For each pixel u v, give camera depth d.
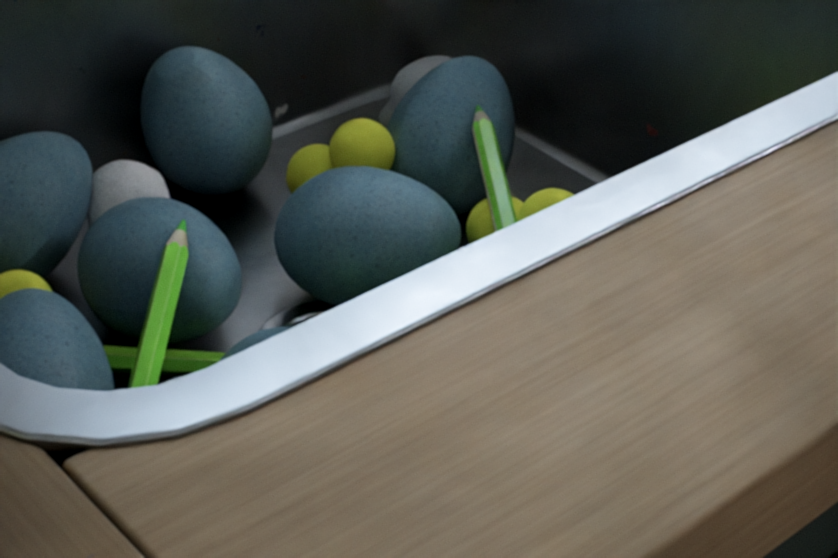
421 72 0.742
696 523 0.313
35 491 0.315
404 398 0.343
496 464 0.326
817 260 0.392
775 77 0.643
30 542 0.302
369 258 0.617
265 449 0.328
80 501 0.313
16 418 0.331
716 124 0.677
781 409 0.342
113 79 0.696
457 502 0.316
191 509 0.312
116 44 0.689
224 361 0.349
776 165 0.431
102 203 0.651
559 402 0.343
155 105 0.676
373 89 0.807
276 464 0.324
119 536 0.305
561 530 0.310
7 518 0.308
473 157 0.681
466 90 0.687
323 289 0.629
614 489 0.320
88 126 0.698
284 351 0.353
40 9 0.655
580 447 0.331
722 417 0.340
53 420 0.330
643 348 0.360
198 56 0.676
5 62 0.654
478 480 0.321
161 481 0.318
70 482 0.318
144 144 0.724
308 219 0.622
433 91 0.688
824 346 0.362
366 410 0.339
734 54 0.656
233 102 0.680
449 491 0.318
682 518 0.313
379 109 0.796
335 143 0.682
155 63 0.680
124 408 0.334
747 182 0.423
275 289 0.662
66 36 0.670
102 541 0.303
